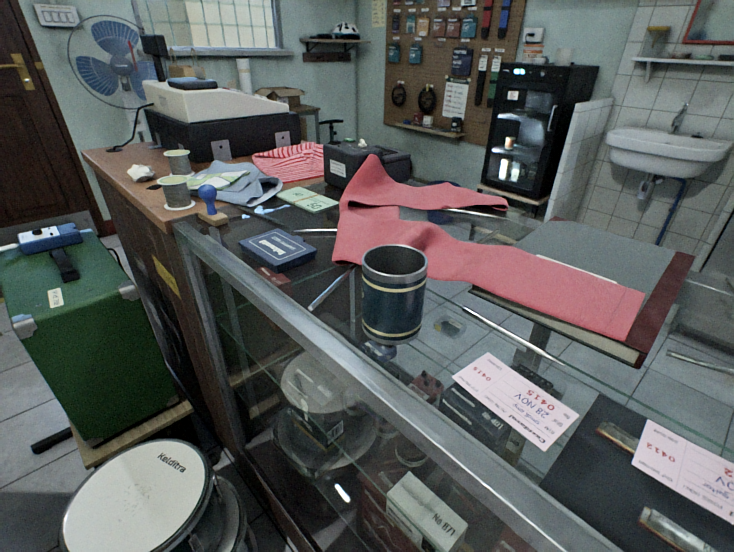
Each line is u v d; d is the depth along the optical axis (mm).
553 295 476
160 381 1007
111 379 913
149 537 709
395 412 368
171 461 836
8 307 787
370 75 3374
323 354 438
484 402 366
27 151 2177
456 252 614
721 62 1724
